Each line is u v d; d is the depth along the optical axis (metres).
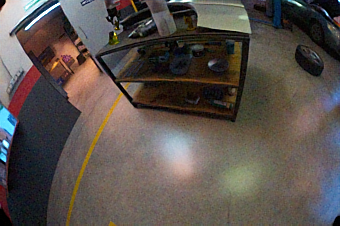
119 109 1.571
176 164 0.977
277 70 1.193
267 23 2.074
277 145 0.770
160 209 0.772
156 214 0.749
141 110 1.441
